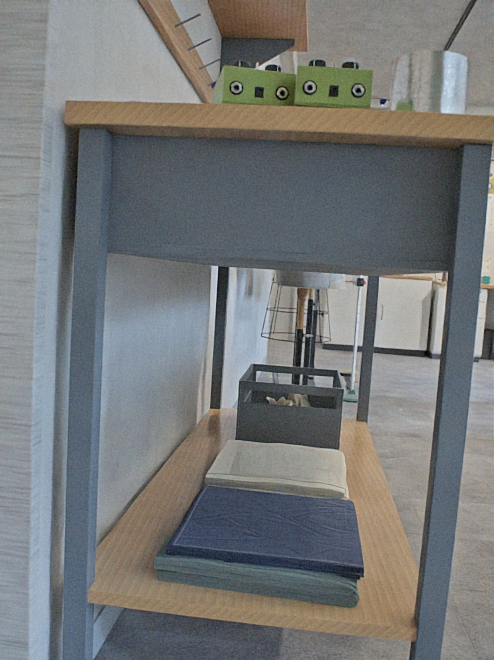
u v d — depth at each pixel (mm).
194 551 891
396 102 828
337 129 740
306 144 800
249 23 1785
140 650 1106
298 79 746
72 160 845
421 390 4096
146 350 1308
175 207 827
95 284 811
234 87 776
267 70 773
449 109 800
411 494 2042
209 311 2072
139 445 1305
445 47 4740
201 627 1195
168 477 1350
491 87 5643
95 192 801
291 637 1179
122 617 1210
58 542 891
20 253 756
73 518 841
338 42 4840
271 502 1094
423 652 801
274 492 1244
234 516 1018
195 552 888
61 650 927
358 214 800
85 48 856
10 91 741
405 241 796
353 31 4599
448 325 765
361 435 1827
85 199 803
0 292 763
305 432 1645
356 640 1180
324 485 1245
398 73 825
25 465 778
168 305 1478
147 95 1174
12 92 741
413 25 4406
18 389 771
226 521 998
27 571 790
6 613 799
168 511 1158
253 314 3624
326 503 1115
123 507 1216
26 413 772
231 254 823
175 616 1228
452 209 786
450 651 1156
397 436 2817
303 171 804
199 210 823
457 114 723
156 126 768
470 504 1974
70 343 822
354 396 3584
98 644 1090
